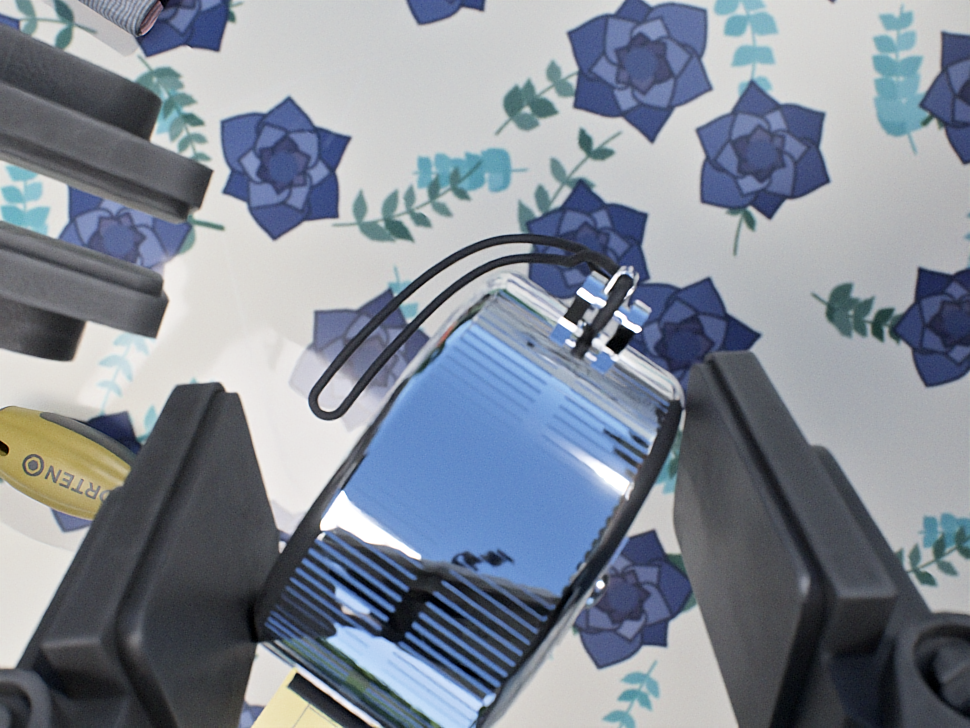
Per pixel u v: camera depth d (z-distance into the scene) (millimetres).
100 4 351
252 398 366
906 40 361
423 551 85
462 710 86
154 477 80
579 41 362
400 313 365
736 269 364
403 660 86
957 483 365
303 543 86
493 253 364
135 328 91
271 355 366
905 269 363
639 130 362
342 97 363
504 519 85
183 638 76
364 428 88
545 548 85
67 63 91
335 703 104
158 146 89
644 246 364
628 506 87
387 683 88
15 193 365
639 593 367
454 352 90
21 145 84
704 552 96
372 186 364
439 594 85
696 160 363
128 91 94
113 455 341
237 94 363
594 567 85
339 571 86
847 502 84
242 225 364
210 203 364
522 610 84
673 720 369
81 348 366
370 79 362
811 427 365
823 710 69
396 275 365
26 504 368
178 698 74
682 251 364
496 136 363
